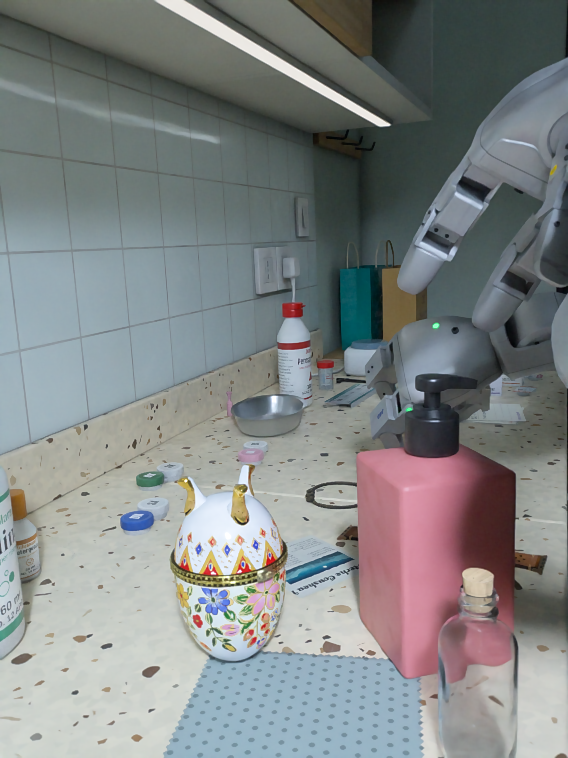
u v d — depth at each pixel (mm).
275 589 437
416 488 410
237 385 1199
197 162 1064
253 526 430
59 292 782
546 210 323
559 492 732
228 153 1160
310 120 1366
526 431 960
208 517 430
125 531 674
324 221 1654
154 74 948
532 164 381
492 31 1737
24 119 725
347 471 827
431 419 433
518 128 369
